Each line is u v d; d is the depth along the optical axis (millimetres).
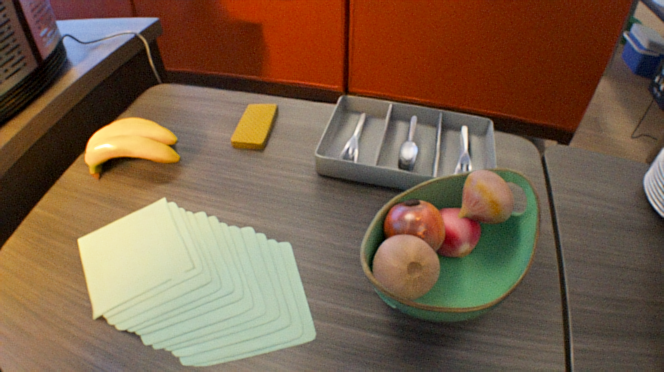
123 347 423
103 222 568
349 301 480
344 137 709
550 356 411
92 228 559
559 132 1546
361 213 584
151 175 646
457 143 697
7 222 555
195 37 1669
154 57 900
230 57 1708
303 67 1651
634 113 2100
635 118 2059
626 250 517
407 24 1384
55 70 653
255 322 453
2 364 375
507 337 435
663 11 1569
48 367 389
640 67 2437
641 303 448
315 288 493
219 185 628
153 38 861
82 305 461
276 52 1629
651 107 2168
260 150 690
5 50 505
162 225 556
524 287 485
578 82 1332
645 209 576
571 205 589
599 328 430
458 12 1293
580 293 471
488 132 691
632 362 387
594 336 423
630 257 507
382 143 657
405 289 378
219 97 819
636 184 622
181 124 751
